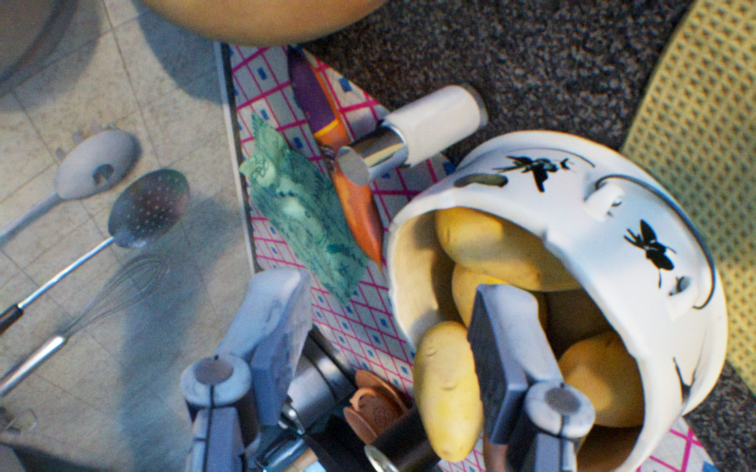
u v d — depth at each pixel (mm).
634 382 212
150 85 378
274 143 449
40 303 529
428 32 215
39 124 331
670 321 173
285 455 1722
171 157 486
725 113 124
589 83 168
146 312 729
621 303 167
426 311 351
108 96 358
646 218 174
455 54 214
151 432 1188
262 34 158
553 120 201
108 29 294
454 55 215
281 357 86
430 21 207
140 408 1019
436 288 347
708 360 200
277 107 395
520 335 83
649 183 174
